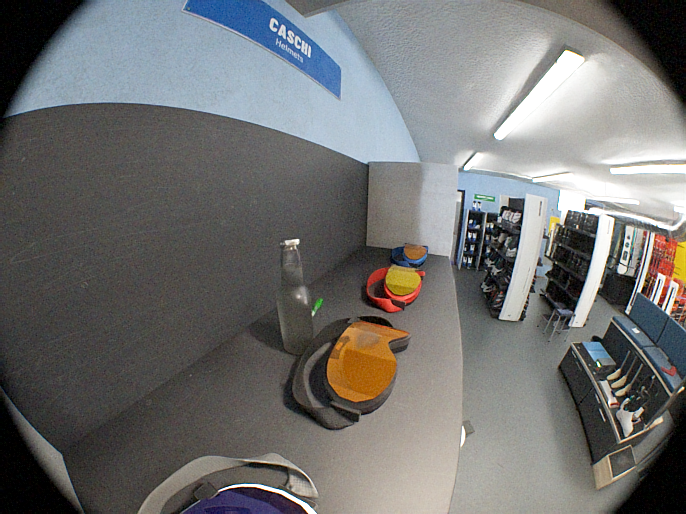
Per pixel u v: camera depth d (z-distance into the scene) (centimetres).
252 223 38.1
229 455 14.1
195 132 22.5
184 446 13.0
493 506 45.2
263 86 31.9
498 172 354.1
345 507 10.1
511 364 185.4
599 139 67.5
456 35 47.0
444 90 103.7
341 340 27.4
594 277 185.7
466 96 104.0
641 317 65.1
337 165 66.4
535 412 112.7
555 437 75.7
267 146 37.2
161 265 22.1
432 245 94.7
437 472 13.1
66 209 8.1
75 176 8.3
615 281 242.6
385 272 66.0
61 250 8.1
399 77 97.2
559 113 72.6
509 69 57.0
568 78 36.7
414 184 90.1
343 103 64.0
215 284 31.7
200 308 29.0
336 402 21.9
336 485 12.7
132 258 17.8
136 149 15.1
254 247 39.6
